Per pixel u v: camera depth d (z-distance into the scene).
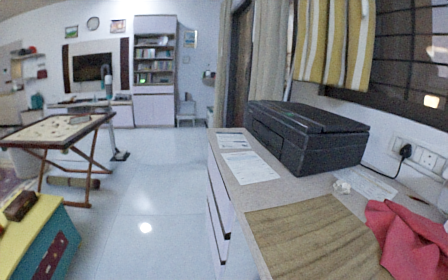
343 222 0.248
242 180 0.396
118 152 1.822
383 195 0.304
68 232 0.623
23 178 1.035
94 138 1.259
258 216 0.282
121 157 1.762
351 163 0.440
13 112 2.136
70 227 0.651
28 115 2.297
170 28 2.493
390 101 0.431
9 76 2.106
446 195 0.194
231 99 2.824
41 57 2.287
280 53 0.865
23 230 0.365
